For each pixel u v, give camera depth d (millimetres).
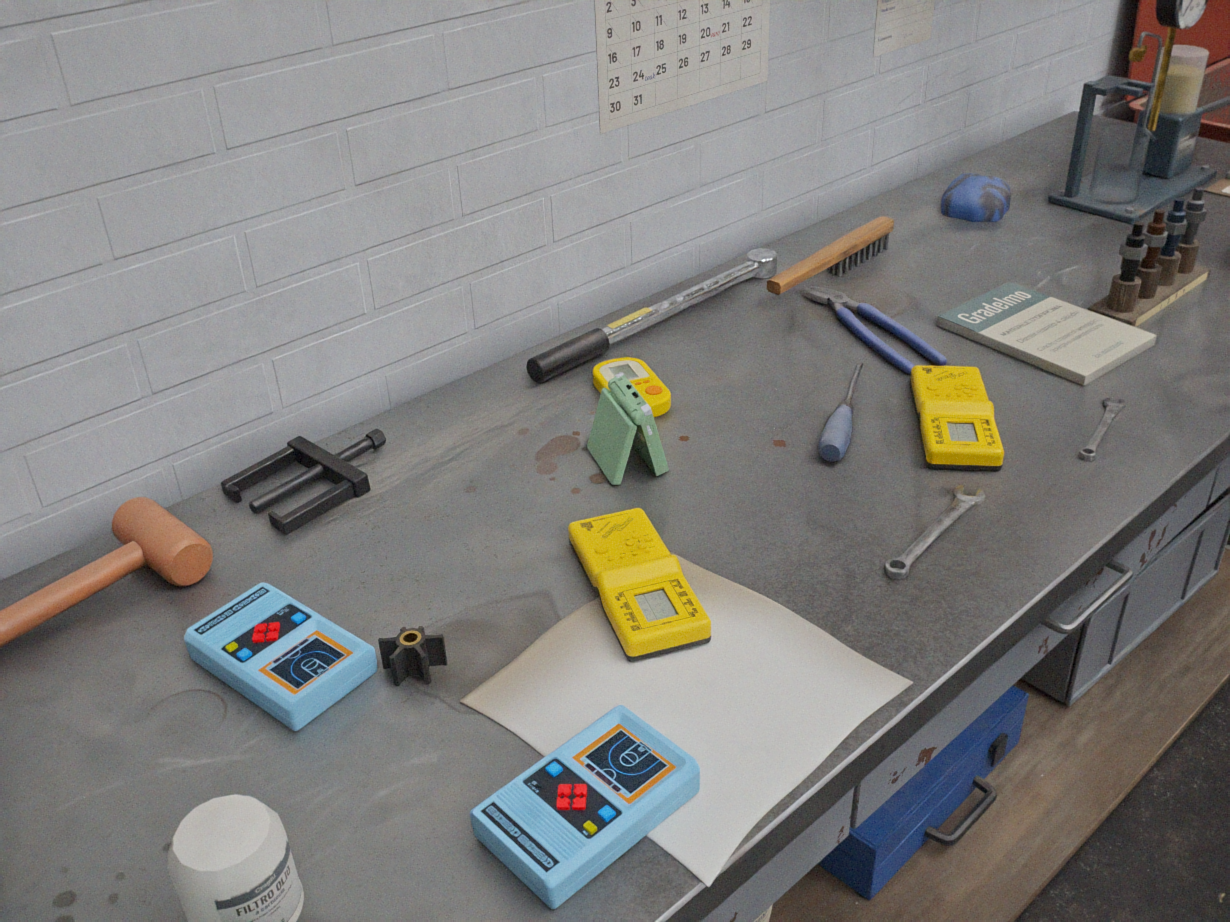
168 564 1060
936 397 1280
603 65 1402
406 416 1336
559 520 1156
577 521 1113
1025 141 2061
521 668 979
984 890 1616
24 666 1005
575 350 1401
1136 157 1867
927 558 1085
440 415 1336
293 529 1154
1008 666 1172
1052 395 1325
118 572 1071
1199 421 1267
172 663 1001
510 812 816
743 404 1332
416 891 800
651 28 1431
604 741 873
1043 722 1873
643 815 815
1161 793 1969
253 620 1000
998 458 1191
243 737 926
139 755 914
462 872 812
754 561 1091
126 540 1104
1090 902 1798
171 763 905
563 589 1067
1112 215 1746
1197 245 1537
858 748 894
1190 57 2400
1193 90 1793
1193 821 1918
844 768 883
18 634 1018
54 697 971
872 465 1218
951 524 1123
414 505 1187
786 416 1307
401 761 899
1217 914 1772
